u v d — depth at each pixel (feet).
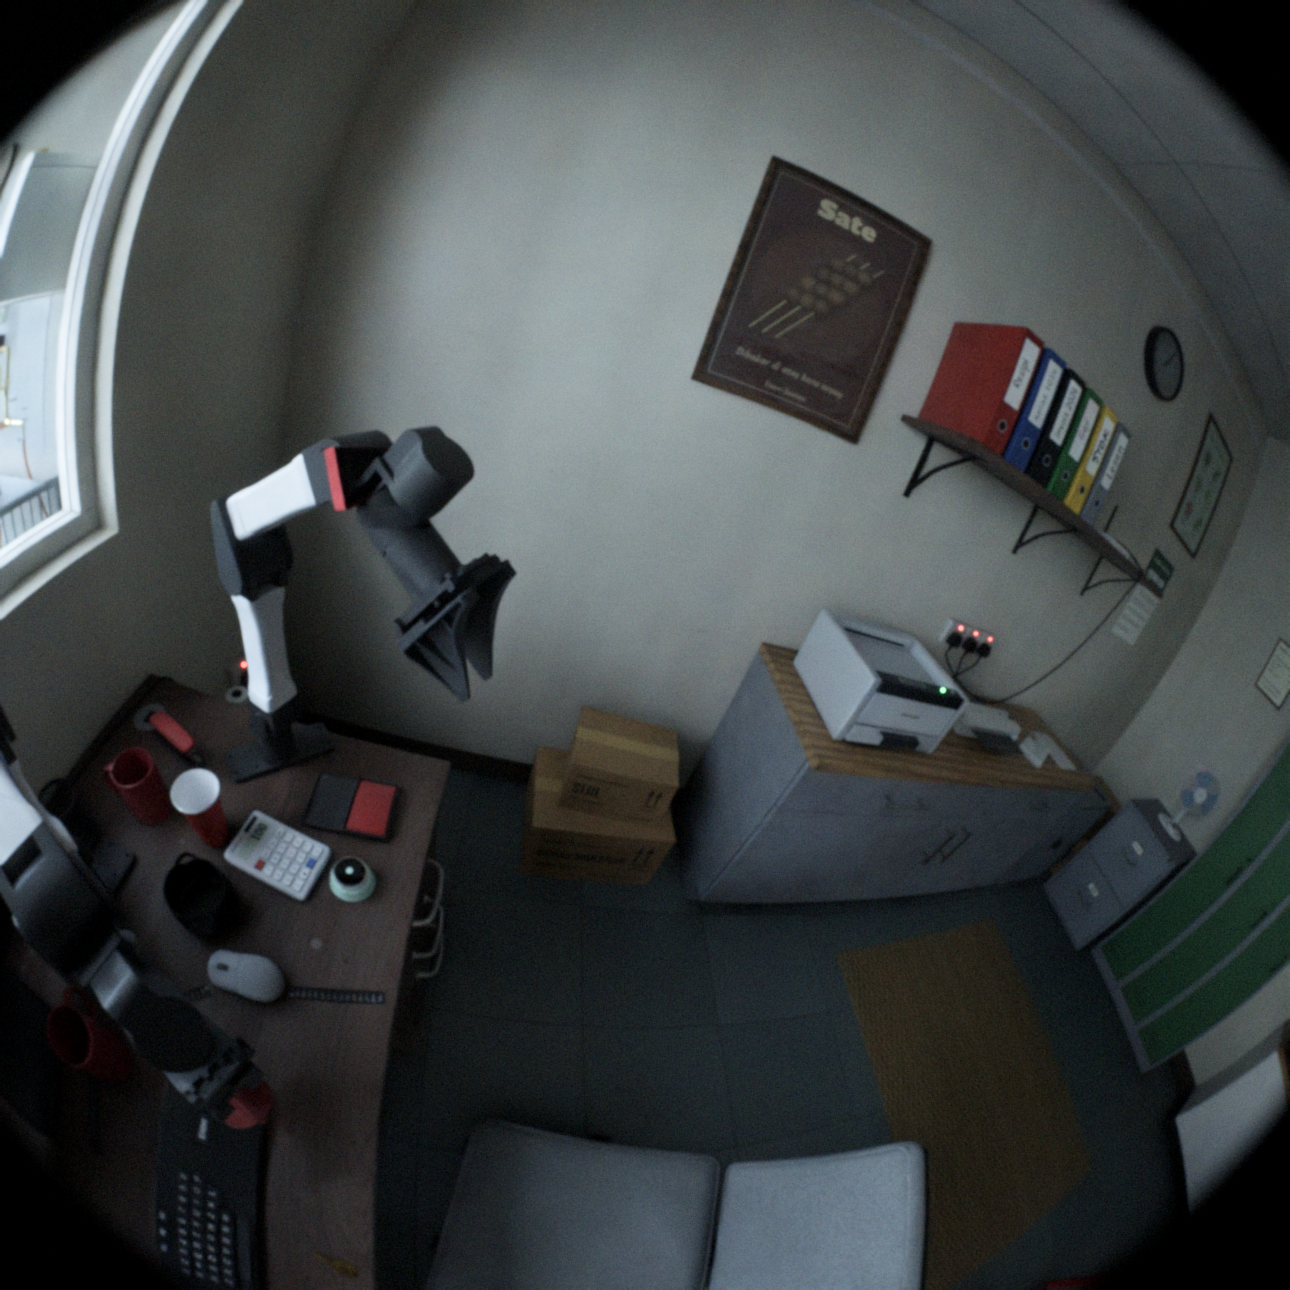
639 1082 3.086
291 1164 0.702
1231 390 2.931
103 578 1.688
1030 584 4.653
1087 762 6.994
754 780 4.287
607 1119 2.720
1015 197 2.346
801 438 3.754
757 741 4.422
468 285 2.934
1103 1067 2.870
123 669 1.978
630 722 4.834
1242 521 4.157
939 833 4.415
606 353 3.324
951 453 3.826
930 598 4.673
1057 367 2.478
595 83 2.032
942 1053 3.533
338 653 4.576
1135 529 4.280
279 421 3.244
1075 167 1.915
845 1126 2.812
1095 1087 2.606
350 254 2.630
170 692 2.241
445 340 3.149
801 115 2.191
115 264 0.951
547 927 4.237
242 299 2.095
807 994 4.170
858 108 2.085
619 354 3.335
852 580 4.507
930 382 3.470
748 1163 1.534
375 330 3.020
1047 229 2.468
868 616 4.743
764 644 4.757
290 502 1.389
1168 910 3.776
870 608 4.693
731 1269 0.889
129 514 1.810
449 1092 2.574
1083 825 5.509
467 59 1.744
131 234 0.894
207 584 2.851
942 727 3.752
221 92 0.678
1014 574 4.568
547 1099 2.769
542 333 3.202
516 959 3.849
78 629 1.523
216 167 1.120
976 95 1.723
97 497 1.607
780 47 1.765
